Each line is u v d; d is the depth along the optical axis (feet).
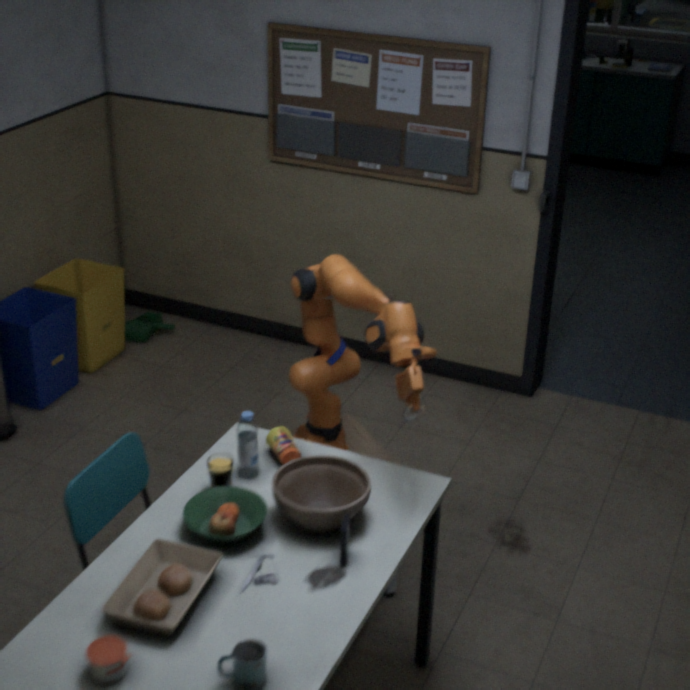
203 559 9.403
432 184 16.261
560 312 20.039
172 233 18.806
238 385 17.335
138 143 18.283
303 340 18.614
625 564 13.506
